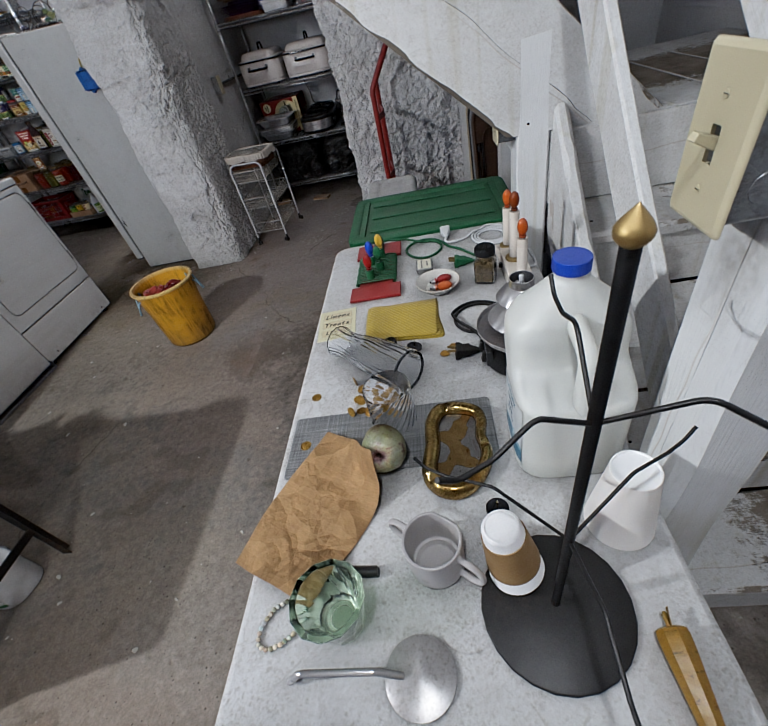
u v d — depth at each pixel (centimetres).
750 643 99.2
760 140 26.2
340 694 44.9
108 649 124.9
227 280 302.4
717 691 39.8
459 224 137.9
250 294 279.4
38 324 248.3
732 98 26.5
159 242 331.0
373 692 44.5
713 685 40.2
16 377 232.0
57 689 119.4
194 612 128.3
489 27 94.6
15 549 135.7
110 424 204.0
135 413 206.9
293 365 212.6
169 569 140.6
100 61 238.6
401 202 162.7
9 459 198.1
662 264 55.3
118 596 136.7
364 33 210.0
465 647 46.0
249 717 44.9
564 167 103.5
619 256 17.8
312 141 393.3
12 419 221.9
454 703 42.6
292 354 219.8
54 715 114.7
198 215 301.6
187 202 292.3
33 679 122.6
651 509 45.8
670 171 113.4
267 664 48.3
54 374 248.6
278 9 315.7
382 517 59.6
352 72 220.4
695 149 30.6
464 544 54.6
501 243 105.9
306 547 57.7
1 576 131.0
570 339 48.1
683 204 32.8
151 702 112.6
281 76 346.3
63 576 146.0
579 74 100.5
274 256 318.8
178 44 270.1
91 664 122.6
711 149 28.7
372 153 248.7
